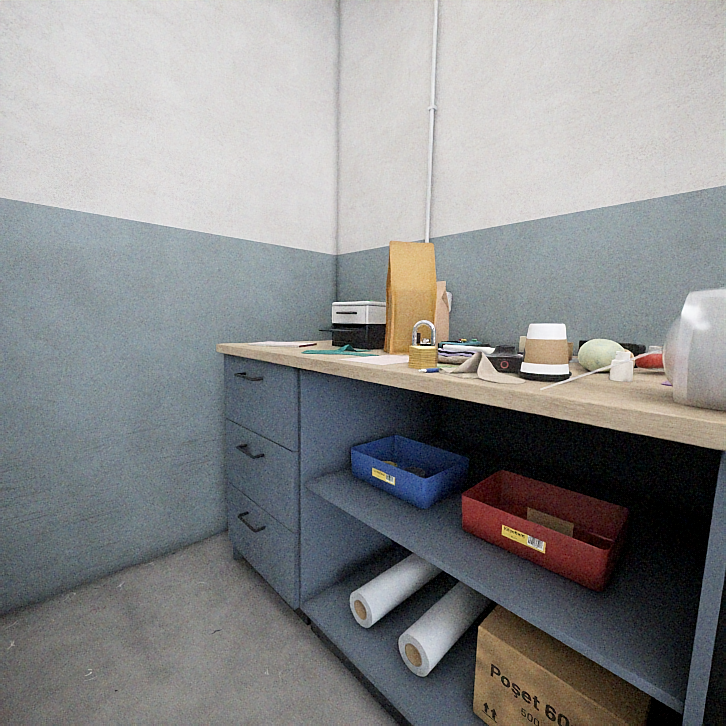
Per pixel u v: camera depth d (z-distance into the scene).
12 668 1.047
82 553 1.365
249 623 1.218
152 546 1.528
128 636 1.159
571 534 0.821
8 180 1.136
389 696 0.889
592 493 1.084
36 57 1.150
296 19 1.723
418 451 1.239
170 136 1.421
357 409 1.242
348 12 1.826
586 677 0.710
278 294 1.805
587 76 1.110
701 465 0.971
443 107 1.474
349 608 1.151
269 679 1.031
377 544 1.384
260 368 1.211
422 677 0.933
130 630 1.181
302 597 1.162
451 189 1.473
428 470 1.210
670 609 0.647
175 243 1.471
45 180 1.193
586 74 1.111
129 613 1.249
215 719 0.925
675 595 0.681
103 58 1.261
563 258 1.192
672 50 0.967
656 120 1.000
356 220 1.886
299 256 1.863
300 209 1.840
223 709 0.949
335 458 1.197
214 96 1.514
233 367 1.365
